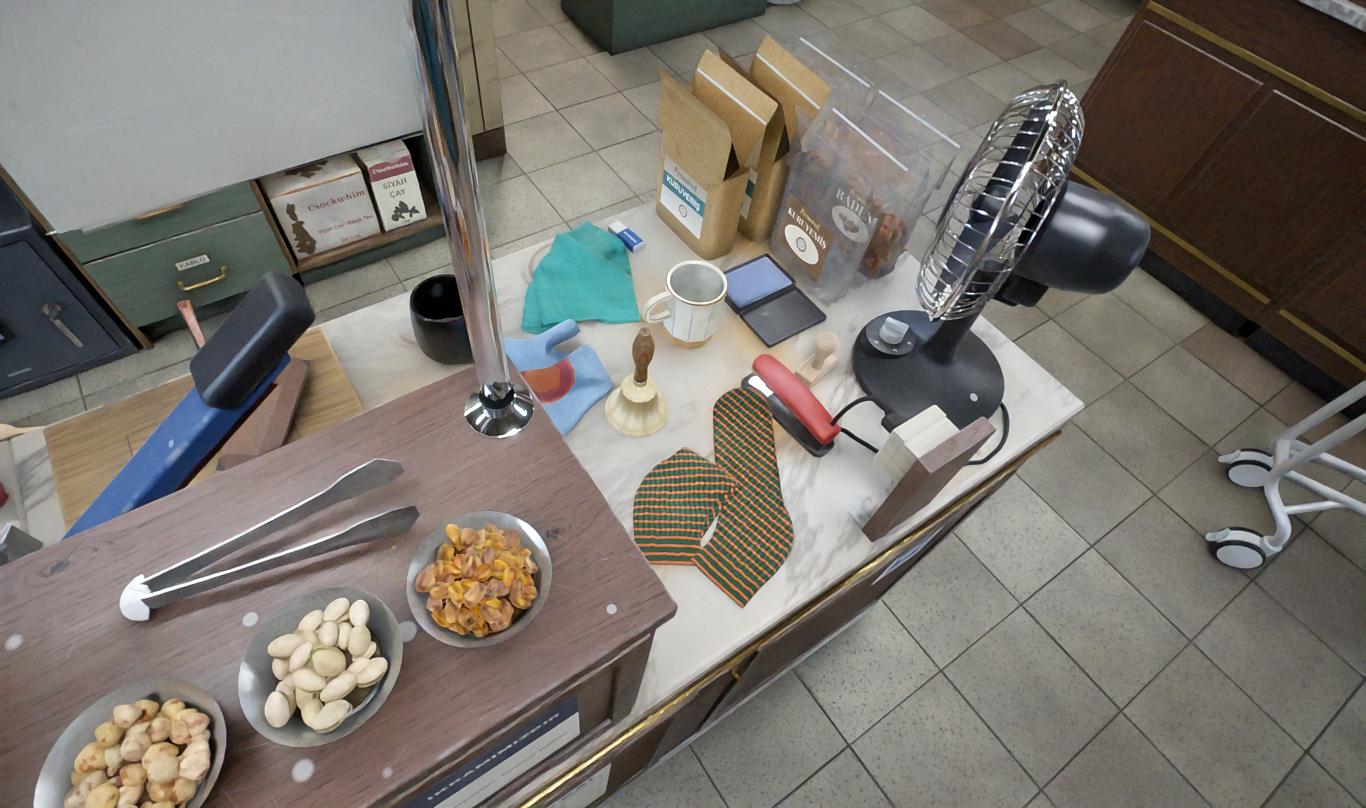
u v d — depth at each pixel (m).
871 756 1.507
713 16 3.181
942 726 1.554
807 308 1.007
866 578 0.912
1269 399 2.197
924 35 3.353
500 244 2.314
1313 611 1.785
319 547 0.423
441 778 0.408
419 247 2.275
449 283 0.886
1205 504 1.946
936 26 3.414
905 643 1.654
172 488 0.529
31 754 0.365
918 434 0.711
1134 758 1.547
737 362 0.943
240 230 1.834
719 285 0.914
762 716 1.536
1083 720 1.585
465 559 0.414
